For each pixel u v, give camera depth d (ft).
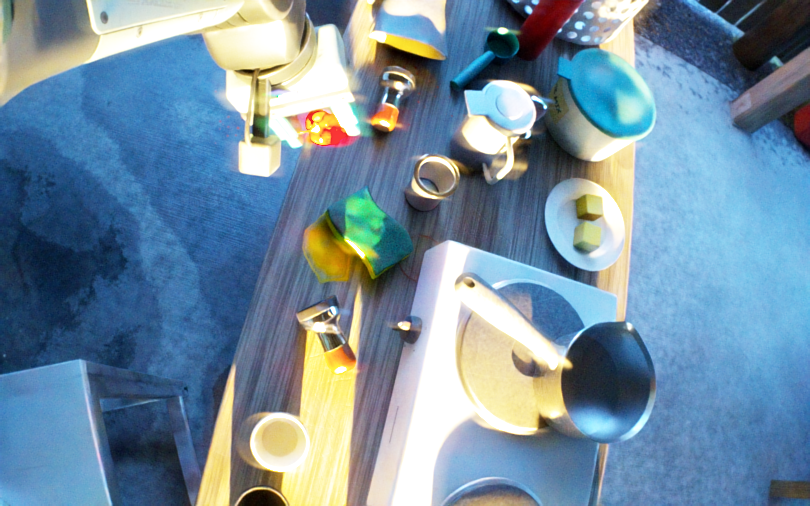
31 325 3.923
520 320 1.694
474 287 1.615
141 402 3.630
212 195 4.662
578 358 1.987
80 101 4.547
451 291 1.978
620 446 5.036
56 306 4.030
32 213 4.161
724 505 5.187
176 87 4.846
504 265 2.065
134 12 0.511
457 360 1.900
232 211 4.673
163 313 4.278
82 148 4.441
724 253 6.149
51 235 4.167
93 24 0.445
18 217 4.114
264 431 1.887
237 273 4.539
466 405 1.874
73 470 1.601
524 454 1.879
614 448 5.012
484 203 2.402
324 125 1.590
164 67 4.869
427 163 2.184
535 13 2.431
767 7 6.912
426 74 2.520
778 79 6.010
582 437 1.781
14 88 0.369
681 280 5.815
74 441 1.631
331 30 1.224
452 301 1.968
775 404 5.781
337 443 1.956
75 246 4.207
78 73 4.611
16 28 0.335
